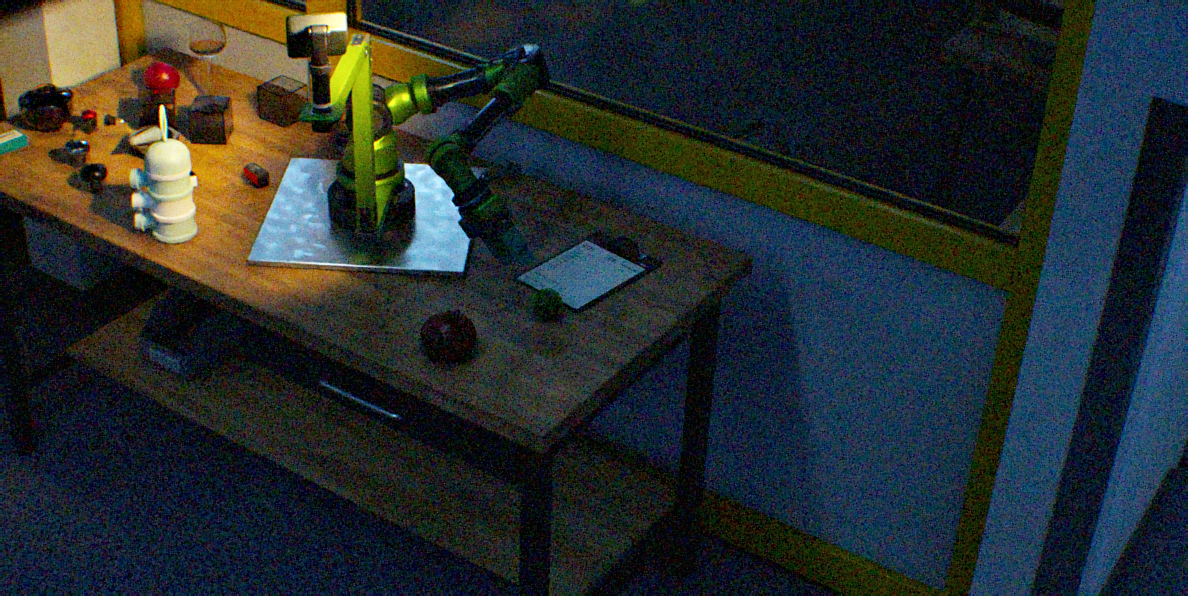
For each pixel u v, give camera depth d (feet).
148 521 11.744
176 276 9.778
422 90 9.822
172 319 12.380
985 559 10.044
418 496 11.016
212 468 12.294
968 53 12.478
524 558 9.335
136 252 9.921
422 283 9.734
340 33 8.013
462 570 11.454
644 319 9.494
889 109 18.042
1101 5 8.037
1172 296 9.360
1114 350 8.861
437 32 19.350
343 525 11.807
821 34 19.750
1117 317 8.761
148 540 11.569
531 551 9.271
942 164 13.143
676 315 9.542
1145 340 8.927
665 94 18.123
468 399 8.769
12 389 11.958
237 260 9.878
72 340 13.654
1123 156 8.334
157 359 12.122
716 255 10.135
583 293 9.681
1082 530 9.513
